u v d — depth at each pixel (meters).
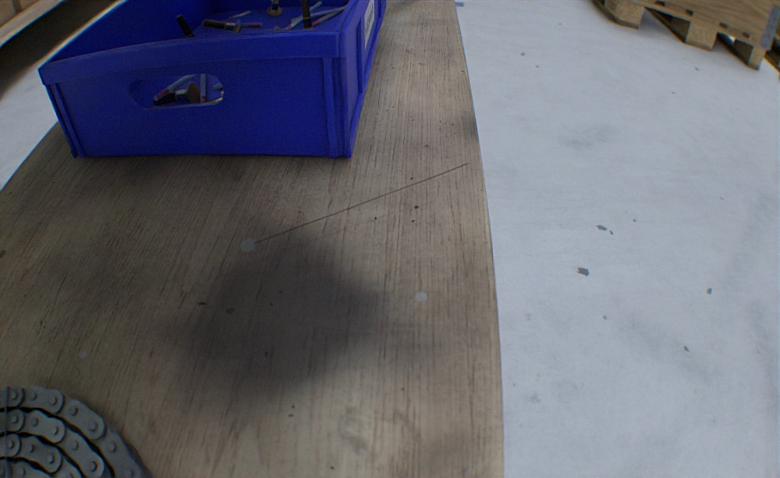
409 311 0.283
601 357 0.499
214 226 0.333
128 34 0.437
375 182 0.363
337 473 0.215
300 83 0.325
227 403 0.240
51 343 0.258
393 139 0.403
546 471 0.411
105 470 0.186
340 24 0.299
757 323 0.509
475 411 0.237
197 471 0.211
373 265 0.307
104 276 0.300
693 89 1.020
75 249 0.318
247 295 0.291
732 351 0.483
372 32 0.510
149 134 0.370
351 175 0.370
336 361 0.260
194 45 0.297
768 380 0.443
